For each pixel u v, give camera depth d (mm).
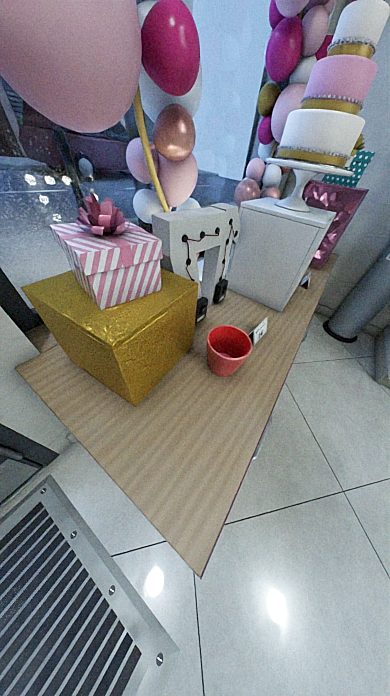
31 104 232
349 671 450
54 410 362
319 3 533
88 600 474
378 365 1176
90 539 546
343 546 601
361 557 589
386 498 706
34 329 498
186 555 253
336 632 487
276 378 480
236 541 581
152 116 403
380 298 1098
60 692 393
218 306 676
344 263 1299
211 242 456
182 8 252
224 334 472
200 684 418
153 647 440
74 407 370
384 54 818
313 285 894
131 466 314
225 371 434
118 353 261
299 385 1026
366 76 387
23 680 396
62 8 168
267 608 500
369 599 531
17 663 408
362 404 988
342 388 1047
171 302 326
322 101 417
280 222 539
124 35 205
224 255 575
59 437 637
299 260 566
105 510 594
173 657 435
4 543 521
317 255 1014
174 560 539
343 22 370
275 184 841
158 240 284
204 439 357
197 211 407
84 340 291
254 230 590
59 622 448
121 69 219
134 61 230
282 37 556
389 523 656
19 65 192
